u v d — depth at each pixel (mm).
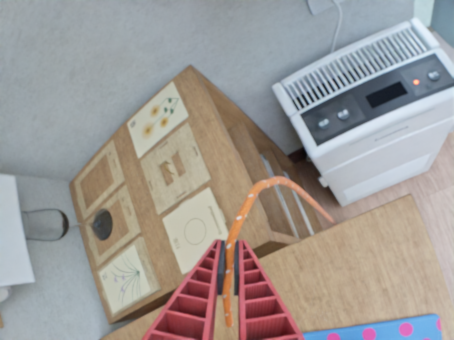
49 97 355
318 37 421
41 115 383
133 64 372
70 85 355
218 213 412
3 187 358
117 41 312
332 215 991
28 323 454
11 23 197
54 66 302
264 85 545
